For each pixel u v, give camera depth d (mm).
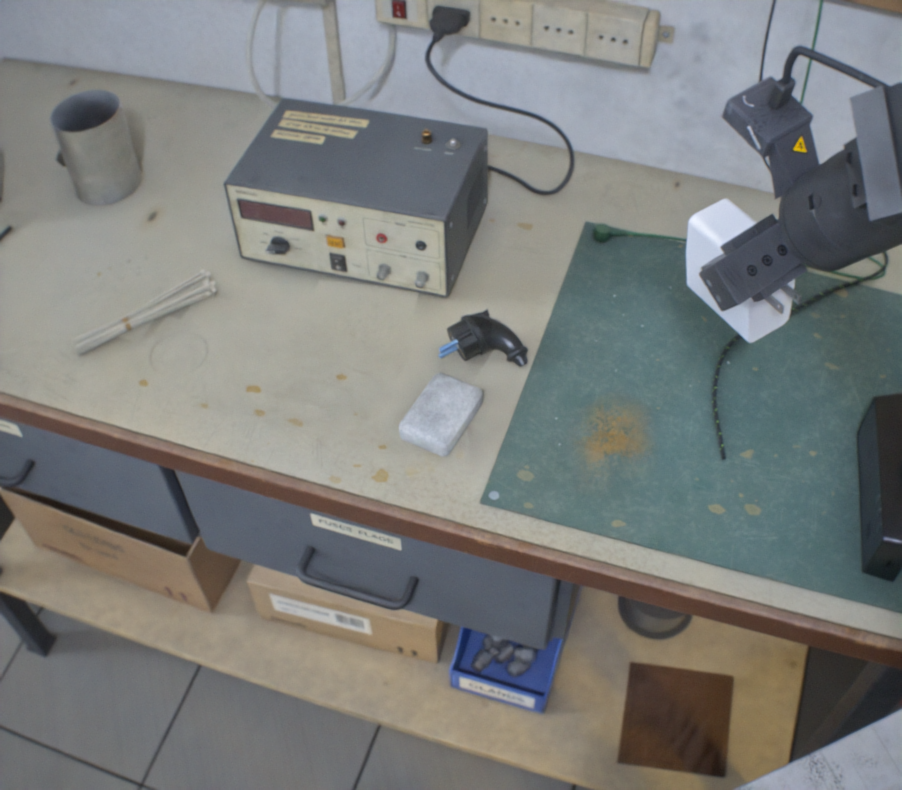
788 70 515
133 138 1219
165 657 1765
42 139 1226
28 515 1513
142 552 1446
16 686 1728
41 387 976
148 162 1188
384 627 1431
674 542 857
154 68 1292
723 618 838
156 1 1203
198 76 1280
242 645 1506
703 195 1133
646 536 861
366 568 1012
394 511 883
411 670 1480
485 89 1161
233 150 1196
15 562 1595
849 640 803
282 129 1040
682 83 1071
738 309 653
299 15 1159
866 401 946
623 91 1104
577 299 1031
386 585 1028
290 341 1006
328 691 1461
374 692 1459
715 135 1108
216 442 932
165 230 1111
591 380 966
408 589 983
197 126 1229
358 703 1449
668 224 1103
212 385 973
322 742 1670
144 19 1231
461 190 980
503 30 1053
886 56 963
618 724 1423
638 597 855
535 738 1413
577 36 1031
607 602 1542
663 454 913
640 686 1456
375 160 1004
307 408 954
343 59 1190
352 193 973
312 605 1439
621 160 1172
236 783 1626
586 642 1502
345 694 1458
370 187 978
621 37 1015
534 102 1154
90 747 1661
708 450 914
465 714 1437
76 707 1706
